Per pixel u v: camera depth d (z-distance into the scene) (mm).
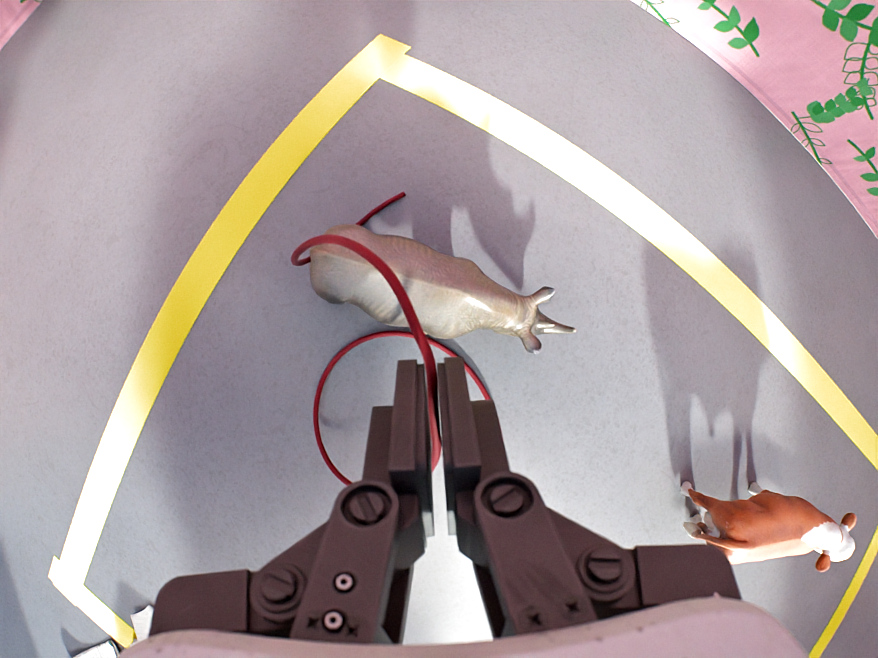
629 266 212
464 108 212
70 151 191
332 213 202
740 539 137
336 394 195
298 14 211
